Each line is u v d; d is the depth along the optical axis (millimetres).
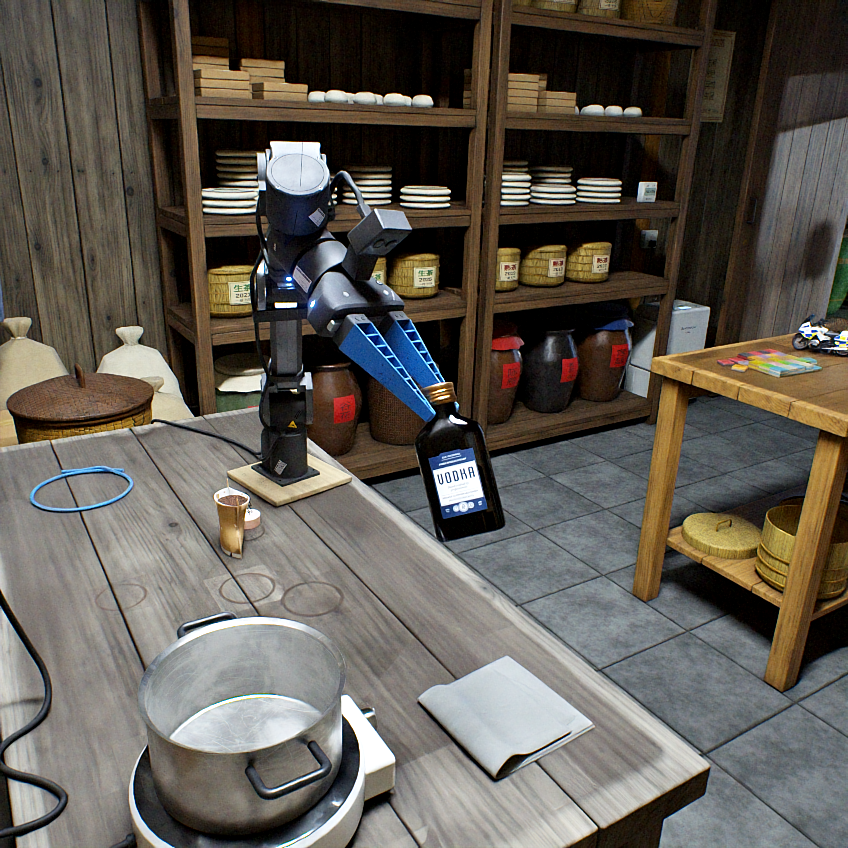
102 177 2545
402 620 963
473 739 754
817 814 1582
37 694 822
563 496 2956
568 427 3435
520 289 3186
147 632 927
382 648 910
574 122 2929
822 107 3886
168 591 1012
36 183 2451
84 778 718
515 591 2330
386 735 779
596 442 3489
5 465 1369
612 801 709
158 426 1569
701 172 4003
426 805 700
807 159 3950
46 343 2614
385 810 692
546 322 3470
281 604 989
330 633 935
